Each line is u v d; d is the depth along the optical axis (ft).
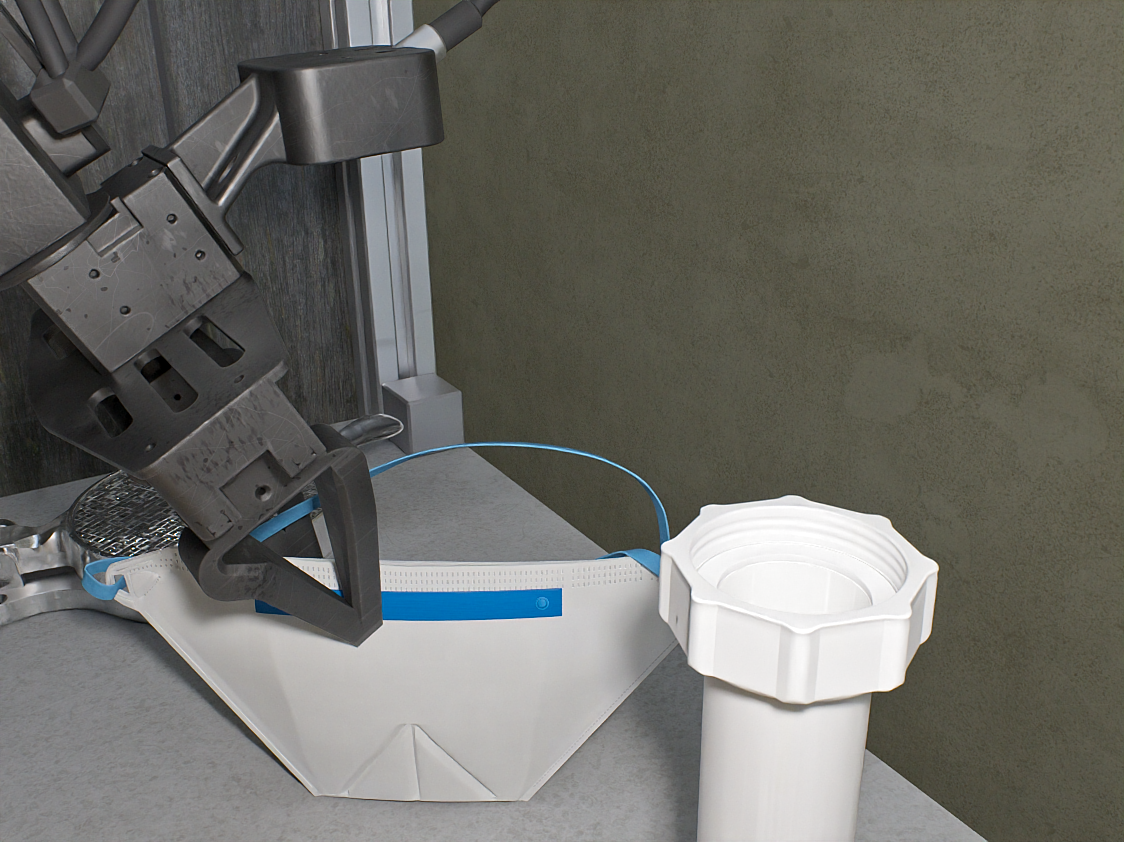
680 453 5.124
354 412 2.252
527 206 5.858
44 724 1.340
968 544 3.742
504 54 5.714
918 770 4.204
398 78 0.944
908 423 3.856
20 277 0.848
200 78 1.881
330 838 1.154
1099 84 2.986
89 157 0.893
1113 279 3.075
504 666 1.119
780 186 4.150
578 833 1.155
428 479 1.977
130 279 0.904
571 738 1.175
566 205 5.513
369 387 2.197
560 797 1.207
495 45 5.774
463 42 6.072
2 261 0.860
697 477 5.047
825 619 0.579
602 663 1.137
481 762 1.160
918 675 4.090
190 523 0.799
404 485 1.955
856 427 4.083
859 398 4.037
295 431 0.813
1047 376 3.328
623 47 4.810
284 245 2.057
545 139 5.547
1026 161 3.229
